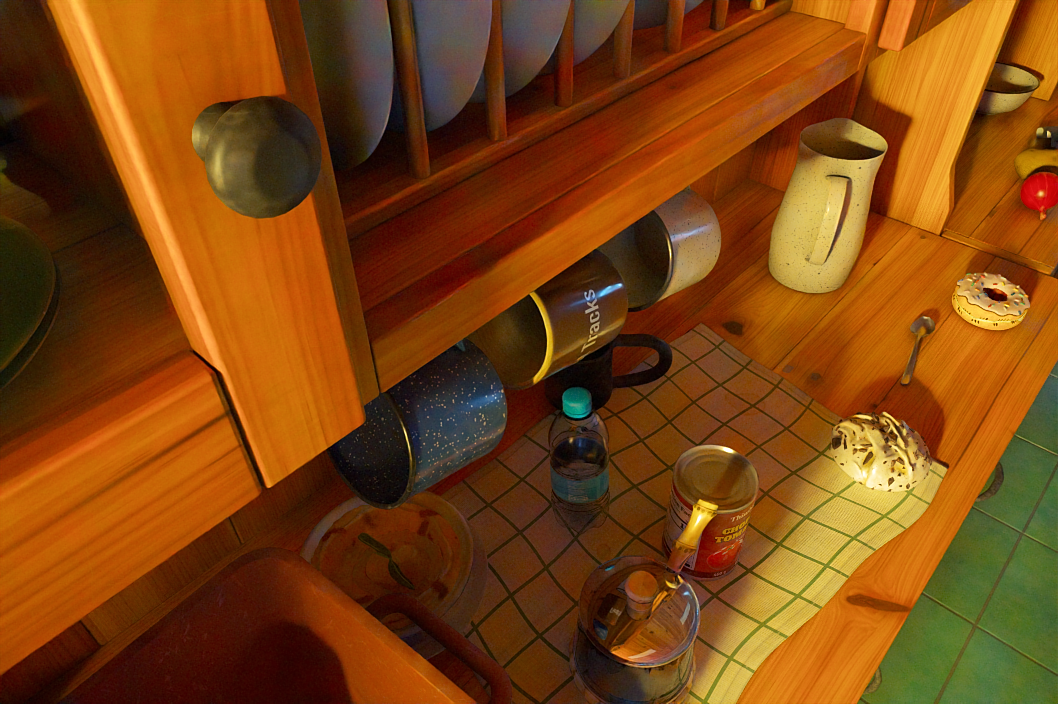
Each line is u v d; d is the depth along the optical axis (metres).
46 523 0.212
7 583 0.212
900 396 0.898
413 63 0.349
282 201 0.191
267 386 0.251
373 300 0.332
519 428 0.867
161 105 0.185
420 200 0.388
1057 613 1.657
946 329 0.988
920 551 0.741
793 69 0.517
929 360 0.944
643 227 0.632
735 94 0.488
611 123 0.458
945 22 1.004
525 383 0.487
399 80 0.354
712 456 0.694
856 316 1.009
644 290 0.612
